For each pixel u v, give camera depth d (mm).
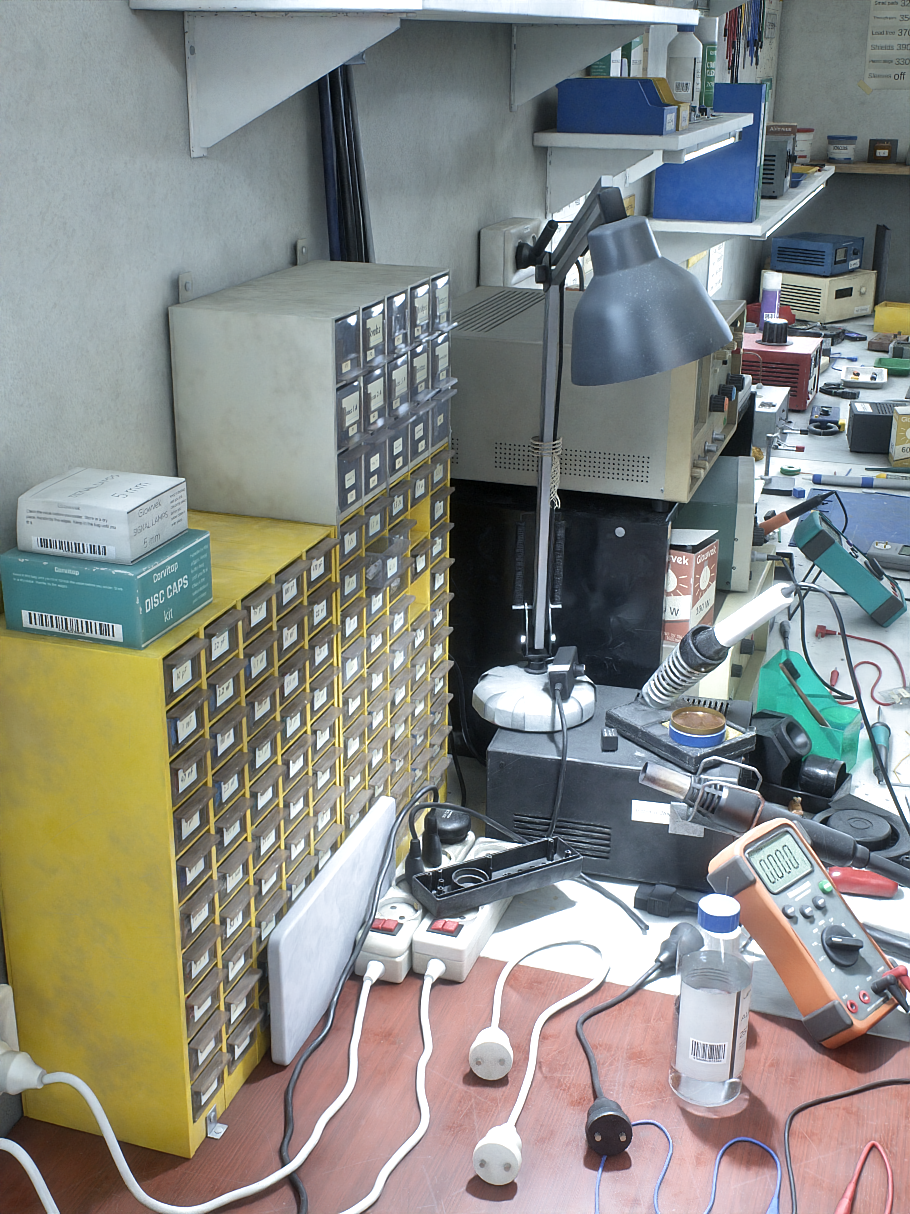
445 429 1520
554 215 2394
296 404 1236
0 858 1096
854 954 1281
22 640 1022
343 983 1314
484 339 1635
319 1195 1105
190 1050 1131
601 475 1644
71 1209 1089
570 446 1644
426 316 1409
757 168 2959
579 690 1553
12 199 1033
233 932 1173
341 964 1334
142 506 1004
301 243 1473
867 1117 1190
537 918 1455
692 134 2263
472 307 1856
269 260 1430
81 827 1061
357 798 1420
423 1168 1132
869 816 1573
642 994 1341
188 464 1288
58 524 1007
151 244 1218
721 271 4139
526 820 1514
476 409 1665
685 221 2990
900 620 2211
